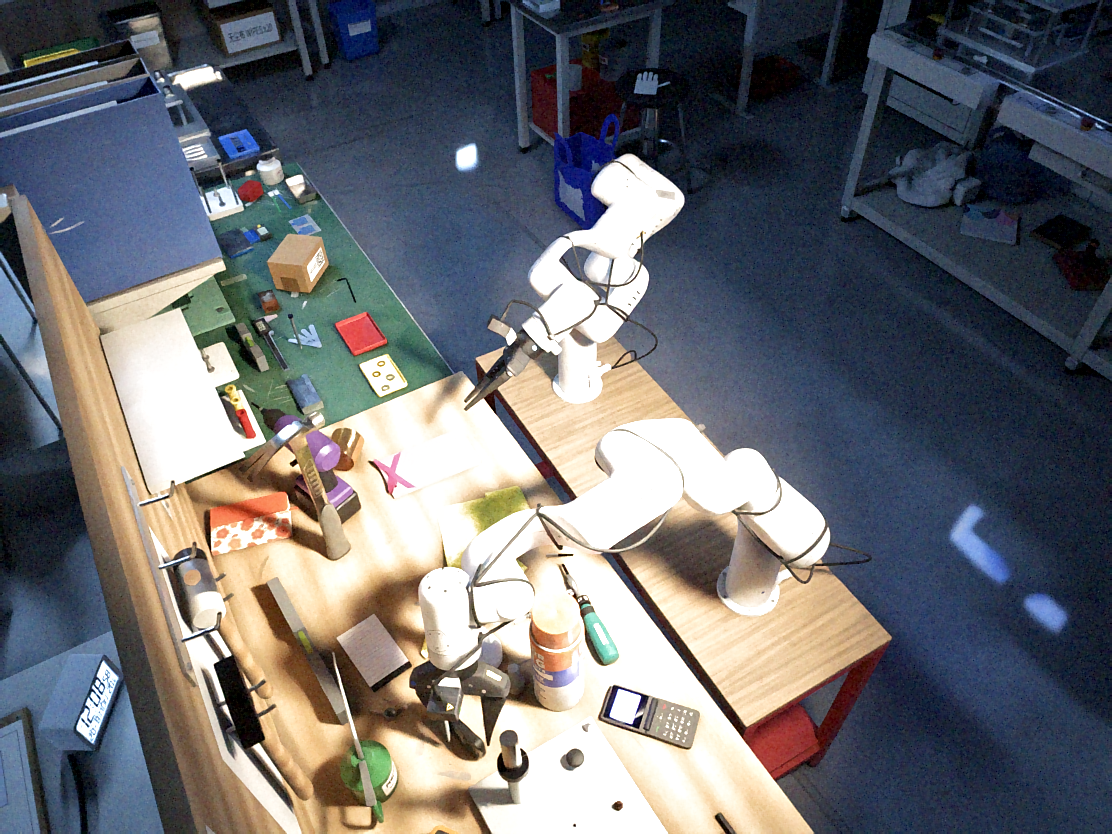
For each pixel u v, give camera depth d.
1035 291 3.146
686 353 3.161
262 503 1.622
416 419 1.791
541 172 4.078
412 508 1.628
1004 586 2.436
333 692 1.325
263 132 2.789
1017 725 2.153
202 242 1.494
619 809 1.209
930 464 2.760
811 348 3.161
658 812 1.230
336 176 4.112
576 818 1.208
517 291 3.446
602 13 3.446
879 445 2.822
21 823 1.224
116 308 1.476
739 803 1.235
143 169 1.358
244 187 2.479
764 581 1.586
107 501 0.787
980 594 2.421
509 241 3.689
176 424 1.155
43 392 1.709
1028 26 2.812
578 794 1.232
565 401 2.076
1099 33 2.993
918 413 2.918
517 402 2.078
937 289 3.383
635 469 1.160
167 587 0.905
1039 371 3.044
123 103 1.279
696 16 5.344
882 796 2.044
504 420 2.951
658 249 3.618
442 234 3.742
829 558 2.522
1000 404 2.936
